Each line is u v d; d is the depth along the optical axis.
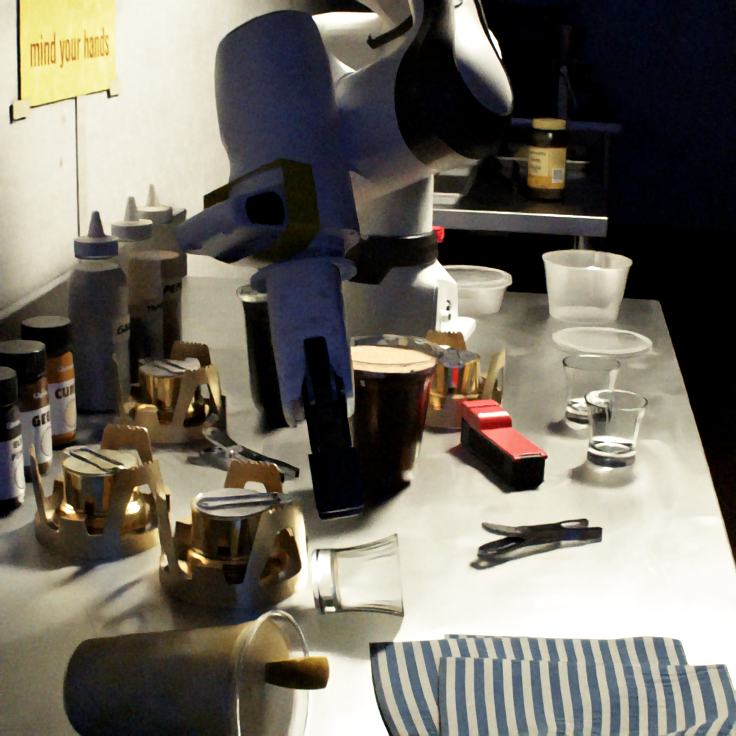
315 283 0.884
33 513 1.057
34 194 1.378
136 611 0.896
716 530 1.050
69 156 1.473
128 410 1.303
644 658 0.836
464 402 1.236
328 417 0.854
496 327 1.676
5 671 0.806
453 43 0.922
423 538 1.030
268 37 0.920
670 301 5.864
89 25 1.490
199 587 0.905
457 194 2.585
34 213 1.382
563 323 1.704
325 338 0.874
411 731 0.750
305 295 0.880
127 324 1.308
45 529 0.988
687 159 6.740
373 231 1.490
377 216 1.484
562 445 1.247
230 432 1.265
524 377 1.463
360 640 0.865
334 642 0.862
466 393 1.308
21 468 1.055
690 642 0.864
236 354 1.530
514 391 1.412
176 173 1.907
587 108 4.819
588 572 0.973
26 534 1.016
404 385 1.092
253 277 0.916
